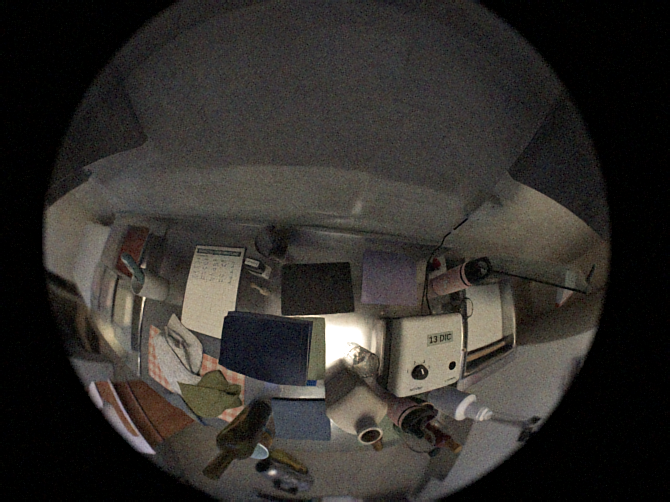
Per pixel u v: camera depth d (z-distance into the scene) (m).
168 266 0.453
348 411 0.194
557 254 0.446
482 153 0.196
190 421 0.458
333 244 0.538
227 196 0.398
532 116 0.074
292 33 0.091
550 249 0.415
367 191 0.351
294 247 0.525
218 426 0.225
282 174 0.325
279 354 0.369
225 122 0.208
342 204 0.402
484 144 0.179
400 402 0.250
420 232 0.478
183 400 0.223
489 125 0.144
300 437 0.246
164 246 0.486
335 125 0.221
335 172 0.312
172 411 0.404
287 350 0.376
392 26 0.070
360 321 0.436
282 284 0.467
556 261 0.561
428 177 0.286
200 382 0.283
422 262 0.527
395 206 0.384
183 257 0.476
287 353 0.373
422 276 0.504
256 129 0.228
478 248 0.529
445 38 0.060
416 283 0.490
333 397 0.251
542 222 0.276
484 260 0.325
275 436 0.245
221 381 0.311
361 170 0.300
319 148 0.264
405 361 0.274
